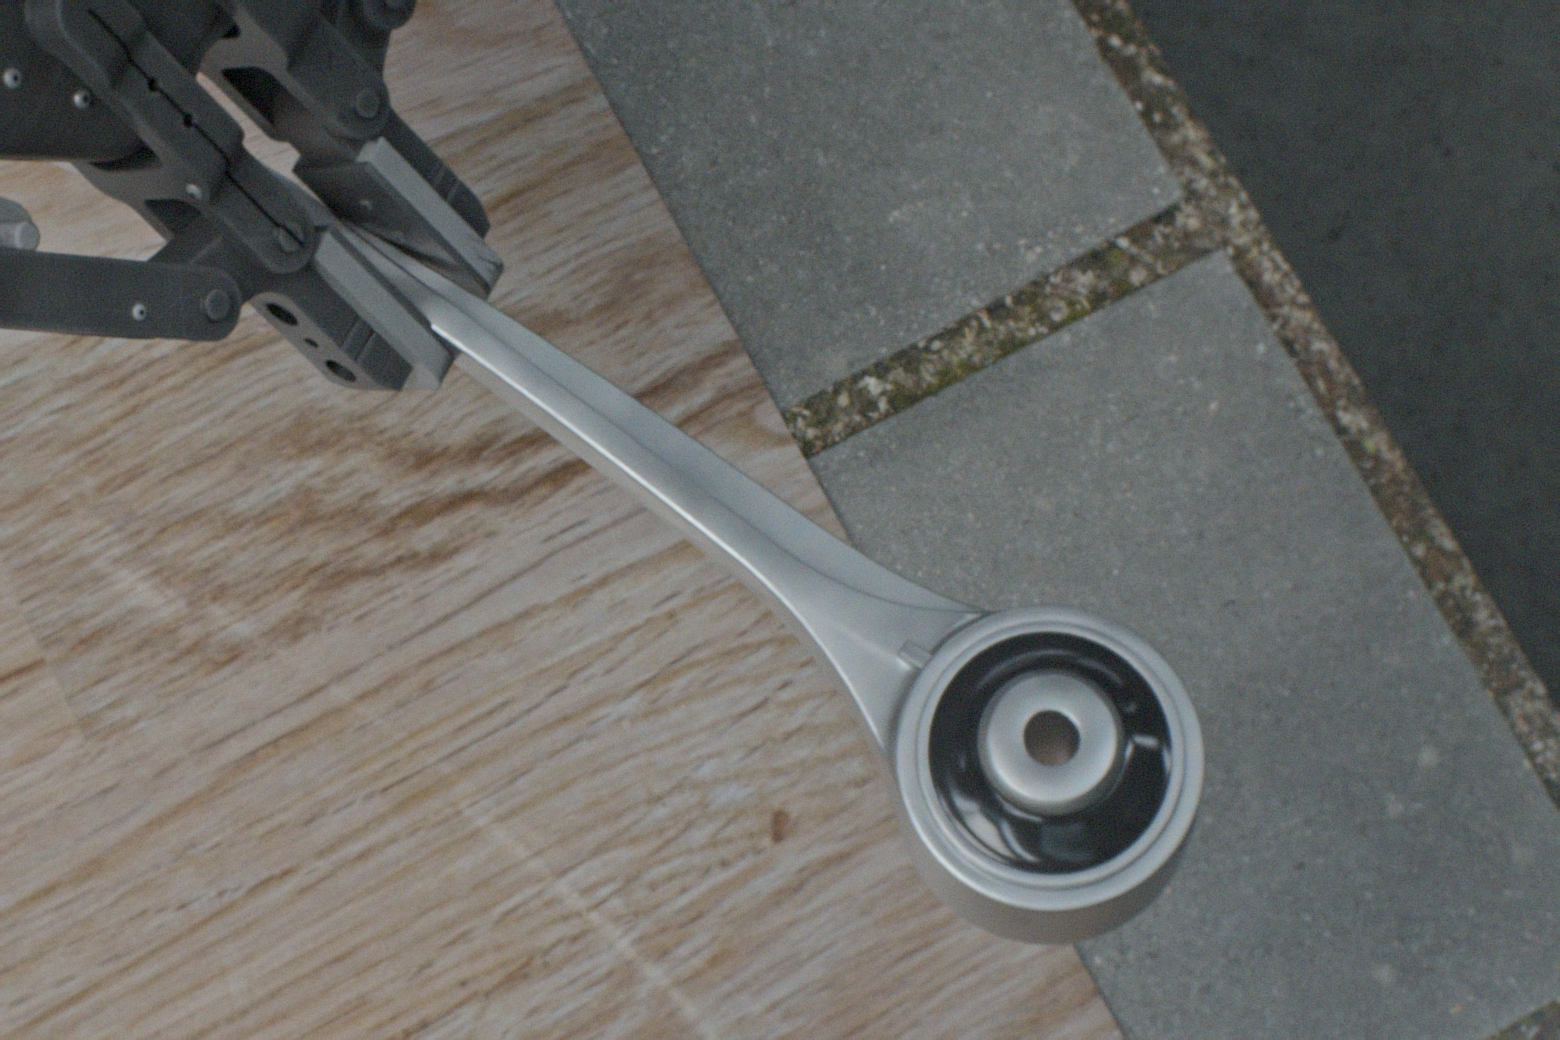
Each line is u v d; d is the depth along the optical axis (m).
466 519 0.836
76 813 0.819
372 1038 0.802
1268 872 0.809
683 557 0.832
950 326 0.849
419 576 0.832
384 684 0.825
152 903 0.812
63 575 0.835
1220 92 1.752
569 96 0.866
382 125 0.688
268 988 0.806
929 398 0.844
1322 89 1.751
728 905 0.808
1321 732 0.818
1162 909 0.807
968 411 0.843
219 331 0.670
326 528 0.837
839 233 0.857
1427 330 1.713
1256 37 1.760
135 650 0.830
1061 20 0.871
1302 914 0.806
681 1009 0.801
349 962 0.807
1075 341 0.847
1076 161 0.860
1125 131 0.862
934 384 0.845
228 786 0.819
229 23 0.670
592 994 0.803
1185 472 0.837
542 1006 0.802
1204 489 0.835
